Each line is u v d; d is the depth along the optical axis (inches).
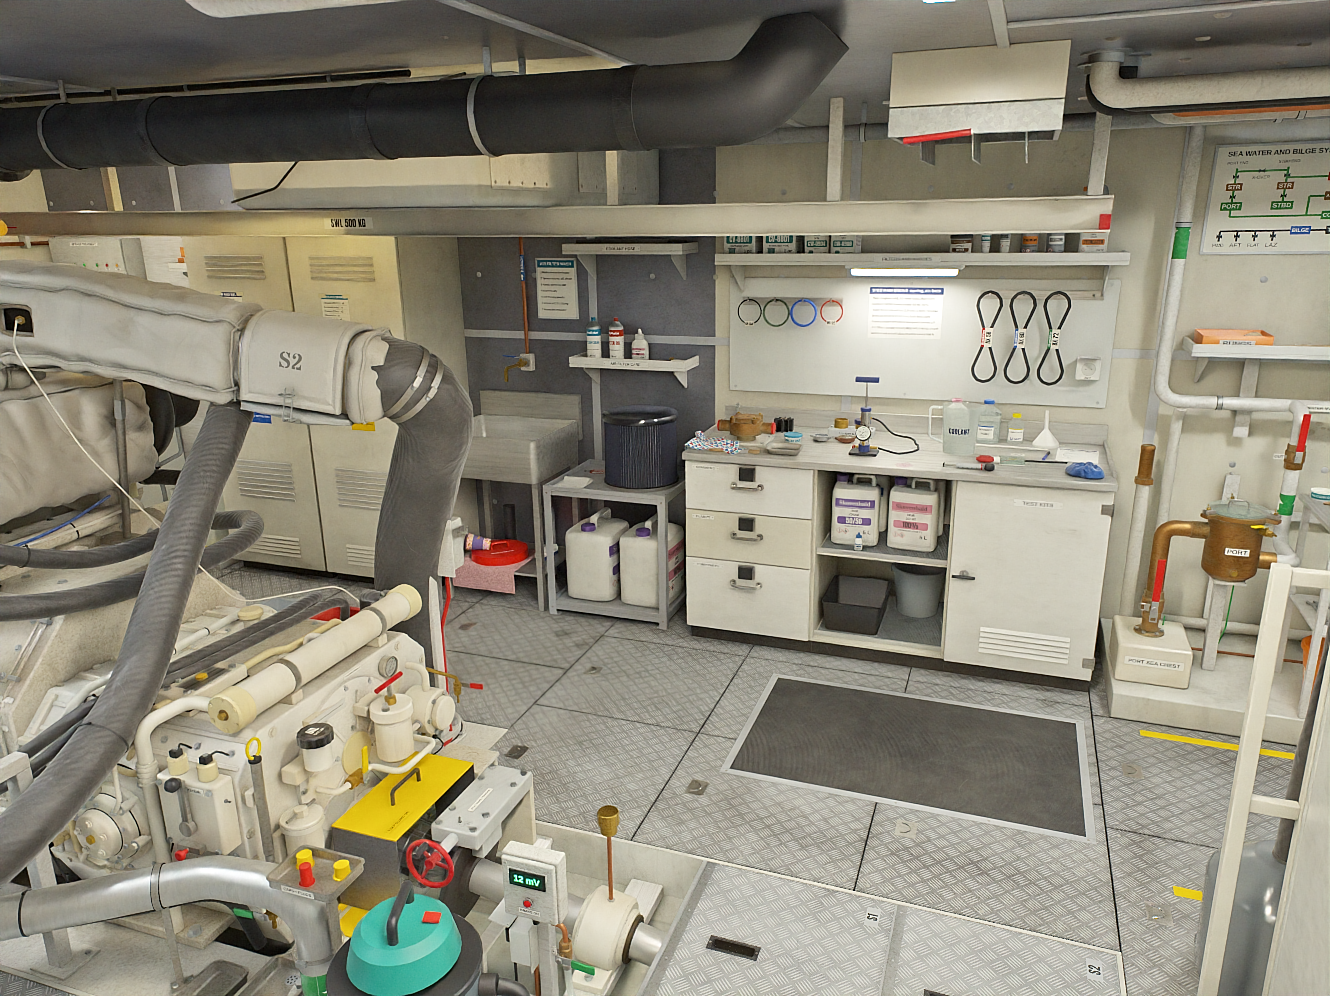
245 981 91.47
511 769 108.83
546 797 119.78
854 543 153.86
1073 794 119.08
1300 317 139.24
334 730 101.42
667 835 112.17
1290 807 75.66
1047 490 135.15
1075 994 89.25
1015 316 151.61
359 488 181.25
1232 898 79.07
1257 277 139.65
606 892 99.74
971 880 104.18
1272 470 145.85
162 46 76.12
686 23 68.40
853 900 101.34
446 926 77.50
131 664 91.90
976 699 142.24
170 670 99.31
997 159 146.81
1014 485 136.50
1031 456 146.10
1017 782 121.63
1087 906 100.27
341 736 102.61
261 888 85.56
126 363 103.31
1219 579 133.75
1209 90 82.38
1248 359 141.15
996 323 152.85
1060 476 135.05
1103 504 133.07
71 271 103.42
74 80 94.96
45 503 108.68
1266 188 136.09
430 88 77.54
